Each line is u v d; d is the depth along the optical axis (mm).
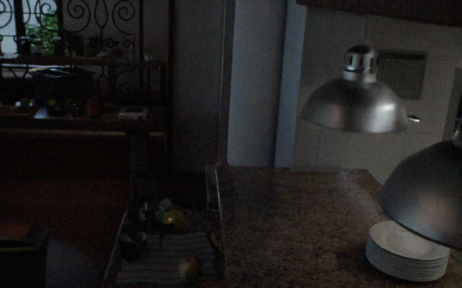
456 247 719
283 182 1768
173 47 4594
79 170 4701
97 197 4313
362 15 1354
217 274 1662
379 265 1204
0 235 2599
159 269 1671
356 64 1386
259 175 1823
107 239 3610
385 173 2507
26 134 4494
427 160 812
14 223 2740
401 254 1165
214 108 4810
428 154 826
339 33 1734
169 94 4699
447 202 737
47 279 3083
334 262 1252
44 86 5253
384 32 2281
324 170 1894
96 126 4562
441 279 1202
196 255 1772
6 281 2672
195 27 4554
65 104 4840
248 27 2097
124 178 4765
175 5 4479
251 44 2107
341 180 1820
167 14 7378
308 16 1707
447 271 1240
